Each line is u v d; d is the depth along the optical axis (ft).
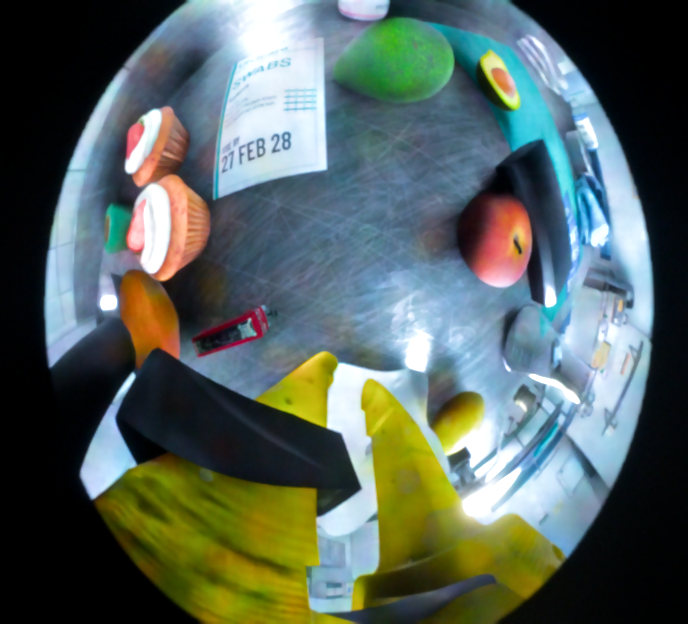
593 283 1.627
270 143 0.309
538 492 2.237
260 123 0.279
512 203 0.236
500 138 0.341
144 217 0.171
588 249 0.441
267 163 0.329
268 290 0.458
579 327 2.585
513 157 0.289
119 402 0.504
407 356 0.526
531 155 0.222
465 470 2.744
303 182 0.393
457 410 0.478
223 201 0.385
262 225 0.414
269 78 0.234
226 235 0.411
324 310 0.478
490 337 0.532
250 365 0.513
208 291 0.447
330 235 0.431
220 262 0.428
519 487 3.306
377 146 0.375
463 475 2.688
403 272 0.462
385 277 0.463
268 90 0.247
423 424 0.475
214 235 0.407
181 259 0.306
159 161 0.213
